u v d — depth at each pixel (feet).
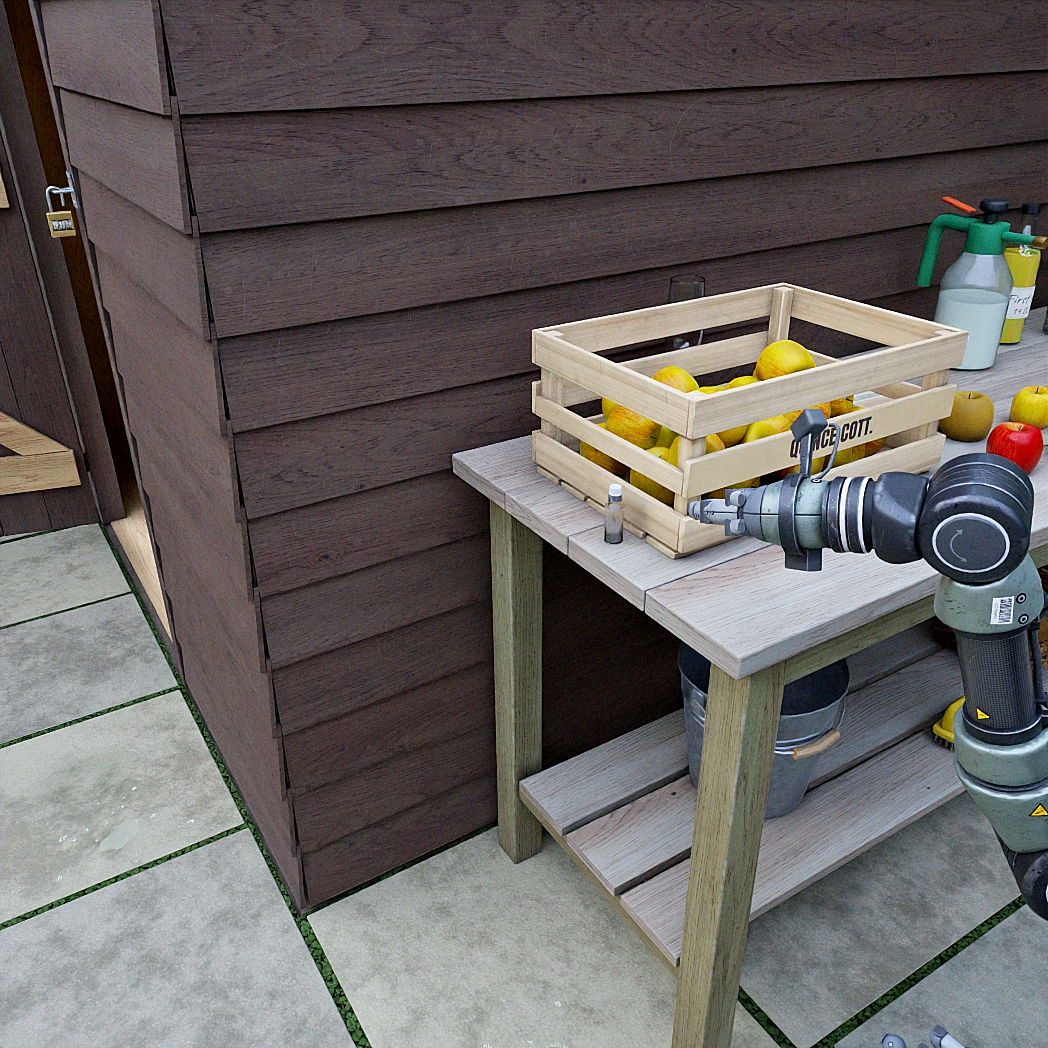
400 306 4.137
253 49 3.434
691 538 3.514
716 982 4.050
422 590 4.850
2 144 7.804
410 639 4.947
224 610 4.925
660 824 4.926
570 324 4.093
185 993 4.893
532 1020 4.741
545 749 5.893
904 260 5.862
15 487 8.993
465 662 5.200
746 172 4.879
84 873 5.596
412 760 5.303
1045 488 4.104
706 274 5.047
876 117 5.240
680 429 3.342
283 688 4.634
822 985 4.902
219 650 5.518
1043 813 2.466
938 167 5.700
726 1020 4.251
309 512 4.327
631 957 5.054
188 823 5.936
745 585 3.412
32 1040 4.681
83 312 11.042
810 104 4.956
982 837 5.784
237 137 3.527
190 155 3.463
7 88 7.733
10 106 7.790
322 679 4.737
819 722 4.601
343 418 4.230
